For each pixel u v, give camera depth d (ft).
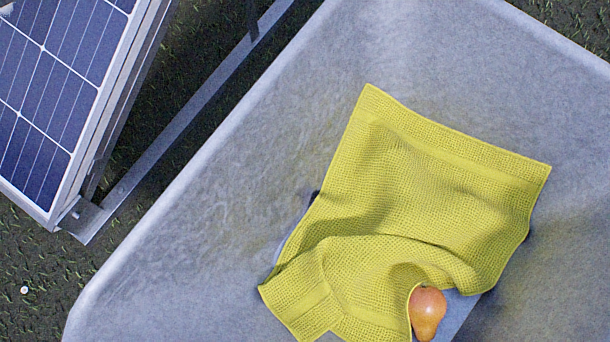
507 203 3.500
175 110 4.927
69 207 4.060
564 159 3.252
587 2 5.147
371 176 3.491
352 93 3.431
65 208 4.071
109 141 4.037
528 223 3.441
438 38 3.263
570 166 3.248
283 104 3.027
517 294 3.159
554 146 3.244
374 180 3.483
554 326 2.795
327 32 3.052
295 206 3.463
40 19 3.775
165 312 2.891
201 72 5.023
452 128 3.548
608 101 2.940
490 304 3.274
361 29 3.237
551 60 2.984
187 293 3.004
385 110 3.647
